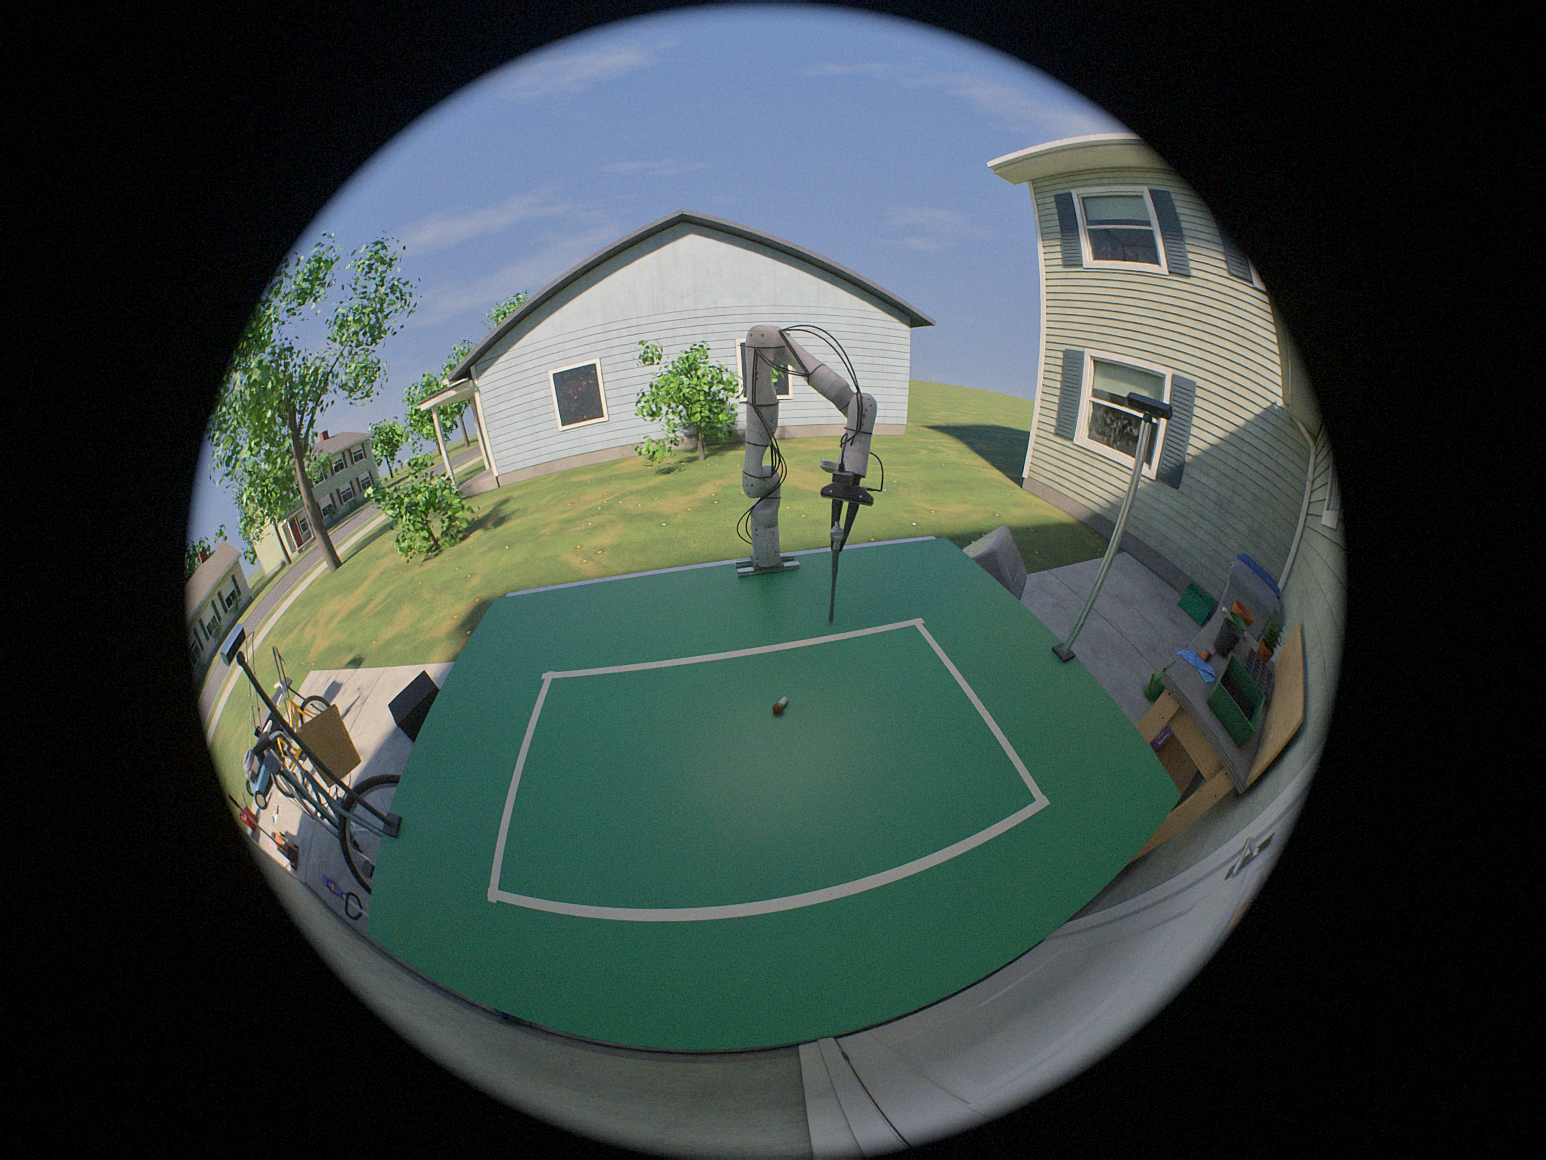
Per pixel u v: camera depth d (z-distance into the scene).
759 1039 0.196
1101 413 3.594
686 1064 0.304
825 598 1.061
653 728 0.697
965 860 0.413
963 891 0.367
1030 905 0.303
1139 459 0.443
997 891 0.348
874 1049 0.306
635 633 0.962
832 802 0.548
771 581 1.153
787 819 0.527
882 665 0.820
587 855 0.451
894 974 0.273
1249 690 0.317
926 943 0.307
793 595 1.082
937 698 0.718
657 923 0.364
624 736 0.677
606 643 0.929
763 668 0.837
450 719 0.662
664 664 0.858
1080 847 0.352
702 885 0.427
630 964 0.294
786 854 0.472
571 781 0.575
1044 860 0.363
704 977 0.290
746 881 0.434
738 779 0.598
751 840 0.496
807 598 1.066
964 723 0.652
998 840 0.426
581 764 0.611
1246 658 0.411
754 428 0.906
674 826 0.516
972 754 0.587
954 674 0.770
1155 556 2.416
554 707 0.733
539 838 0.460
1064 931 0.489
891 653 0.851
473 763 0.569
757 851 0.479
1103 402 2.686
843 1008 0.236
